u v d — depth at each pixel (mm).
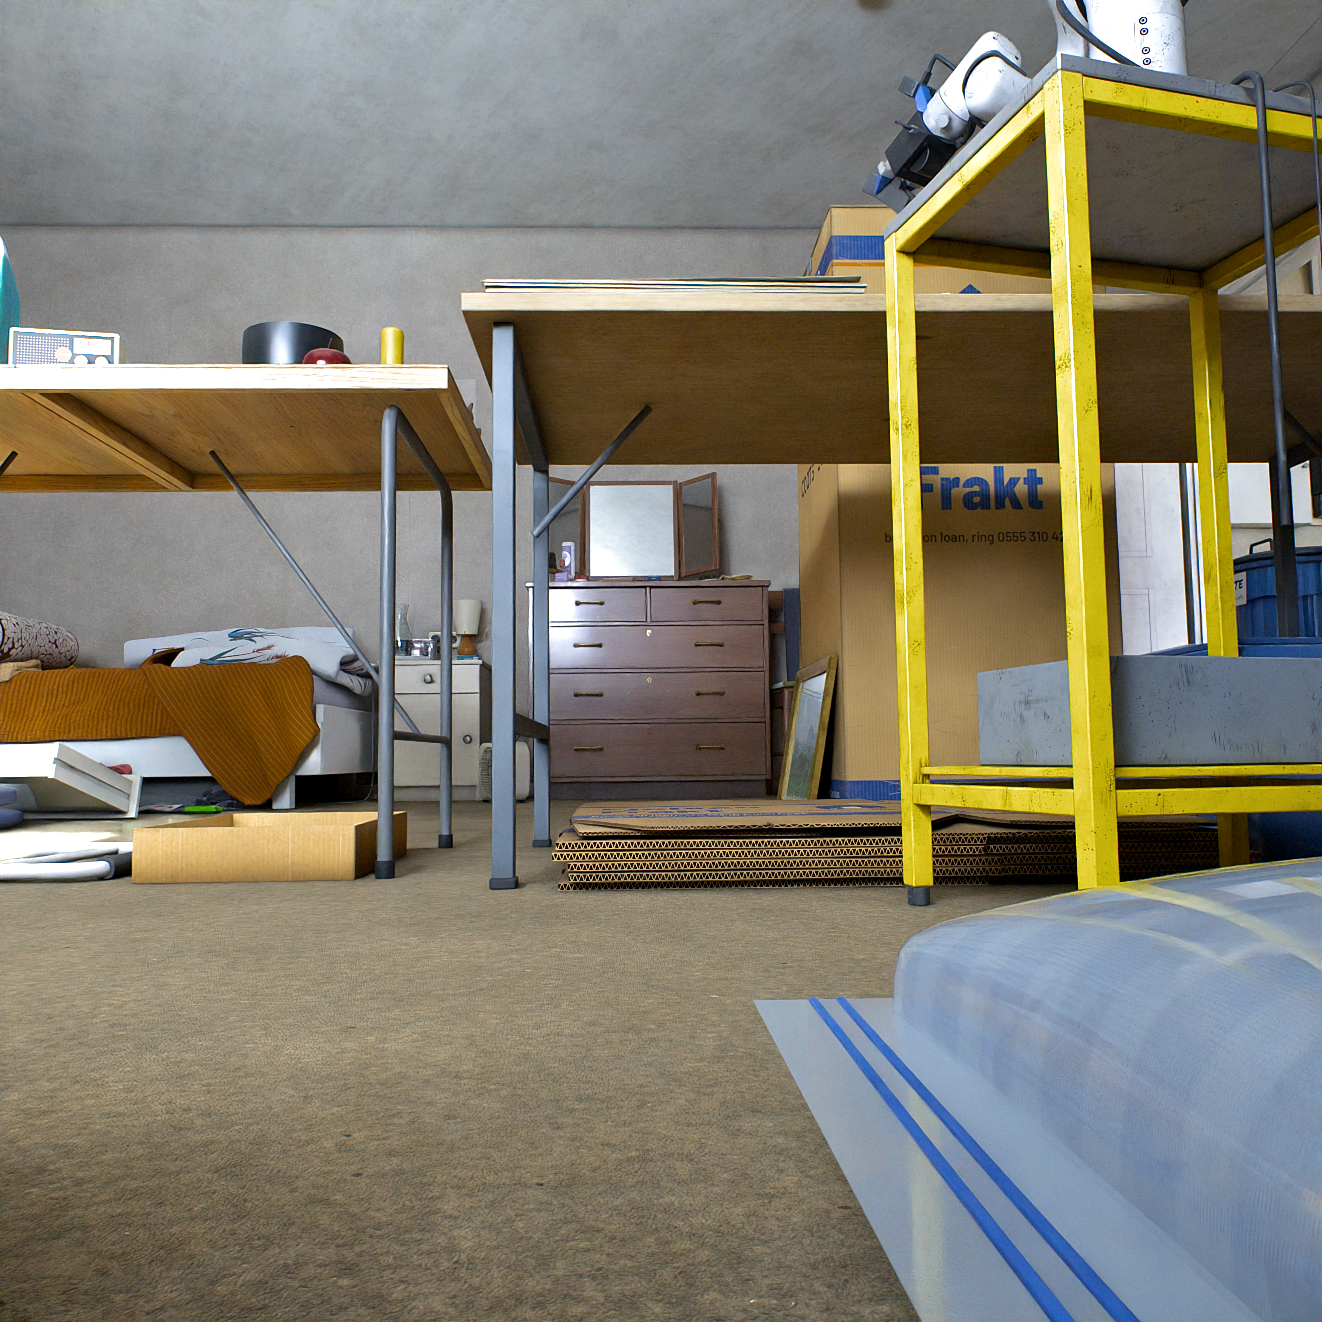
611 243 4963
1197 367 1363
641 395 1745
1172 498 4759
